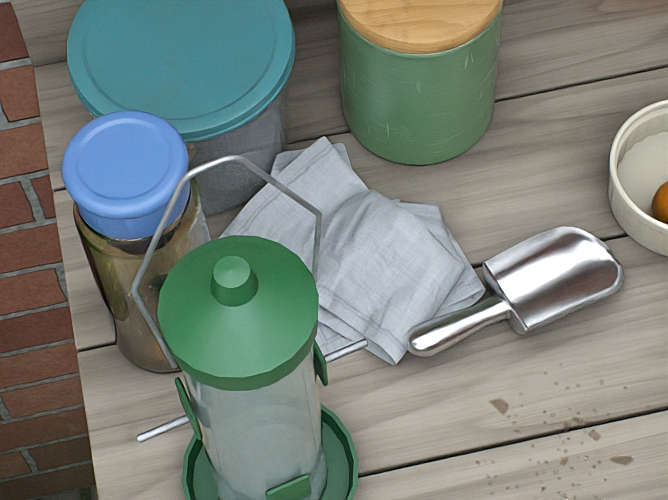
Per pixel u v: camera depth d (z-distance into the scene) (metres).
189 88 0.999
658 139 1.097
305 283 0.786
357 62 1.028
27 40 1.131
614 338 1.030
